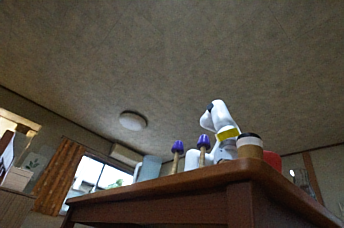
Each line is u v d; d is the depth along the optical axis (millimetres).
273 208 417
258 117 2871
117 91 2923
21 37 2394
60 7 1995
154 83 2661
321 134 2948
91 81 2838
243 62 2167
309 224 522
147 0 1802
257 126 3047
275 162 502
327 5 1604
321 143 3130
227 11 1766
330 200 2788
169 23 1946
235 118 2978
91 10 1967
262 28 1836
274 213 412
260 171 340
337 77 2124
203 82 2502
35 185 3071
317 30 1771
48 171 3298
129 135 3973
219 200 407
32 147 3295
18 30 2317
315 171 3105
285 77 2233
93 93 3058
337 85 2205
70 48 2407
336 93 2296
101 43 2272
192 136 3601
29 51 2561
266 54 2043
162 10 1854
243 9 1730
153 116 3292
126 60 2417
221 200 404
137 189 579
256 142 465
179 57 2255
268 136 3213
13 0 2020
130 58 2382
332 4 1593
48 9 2035
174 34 2034
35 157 3272
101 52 2379
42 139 3440
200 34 1987
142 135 3882
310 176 3111
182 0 1753
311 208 447
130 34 2116
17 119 4249
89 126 3952
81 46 2354
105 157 4118
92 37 2225
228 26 1874
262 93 2485
